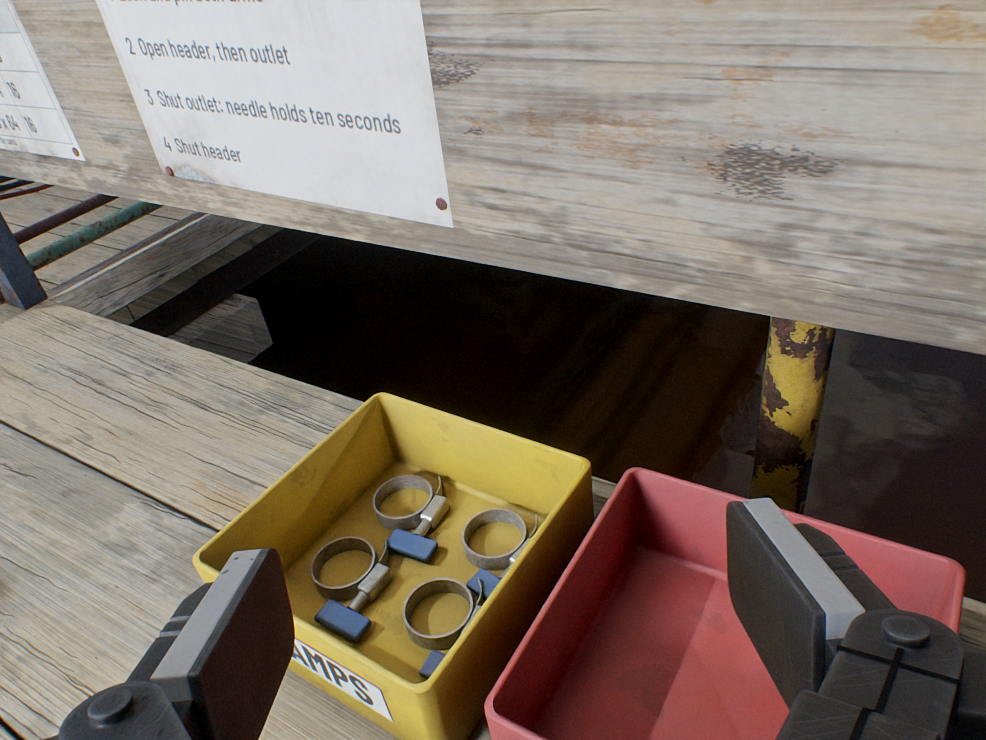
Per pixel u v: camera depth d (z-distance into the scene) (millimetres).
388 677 341
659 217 358
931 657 84
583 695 390
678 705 379
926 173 285
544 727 379
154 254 2850
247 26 430
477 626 358
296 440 600
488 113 376
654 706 380
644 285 385
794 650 105
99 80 540
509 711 343
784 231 328
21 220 3721
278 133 468
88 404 683
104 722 89
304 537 489
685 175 338
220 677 105
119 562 517
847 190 304
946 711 77
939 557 352
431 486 531
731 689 382
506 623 386
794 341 553
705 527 423
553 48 338
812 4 274
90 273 2740
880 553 368
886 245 308
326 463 489
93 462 612
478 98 375
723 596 427
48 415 677
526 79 354
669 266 370
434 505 500
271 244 3607
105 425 652
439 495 514
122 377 713
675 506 426
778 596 109
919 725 75
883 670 83
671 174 342
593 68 333
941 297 308
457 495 520
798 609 101
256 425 623
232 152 503
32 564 526
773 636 113
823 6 272
